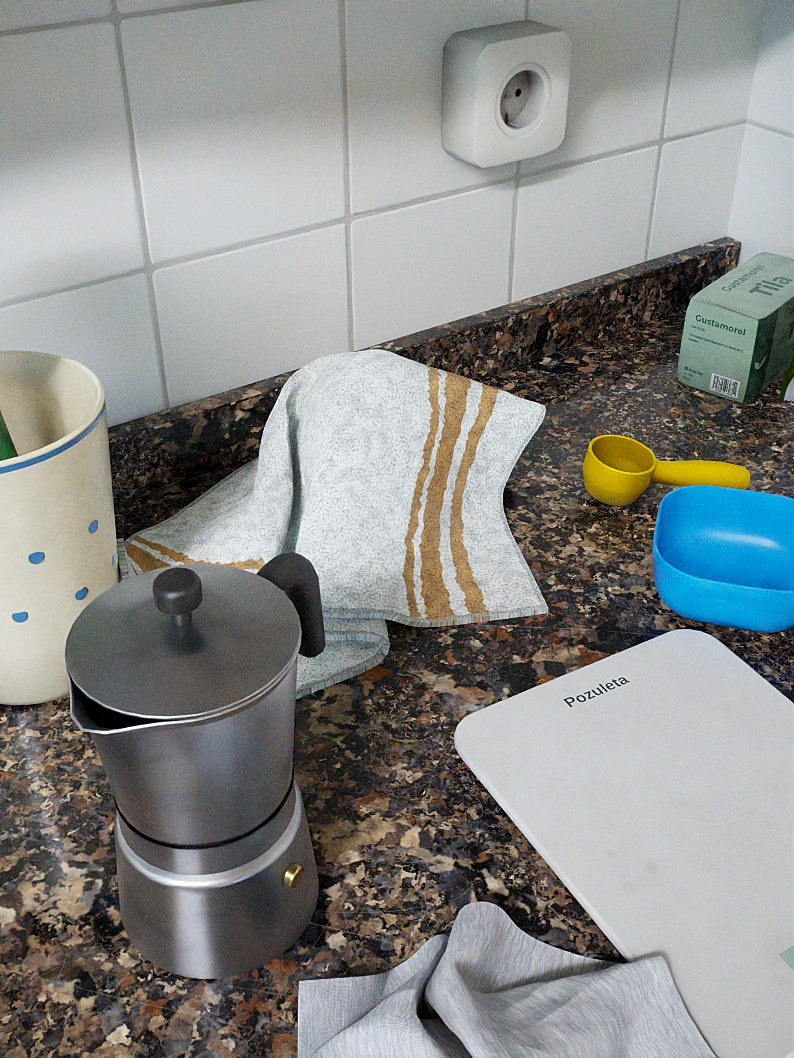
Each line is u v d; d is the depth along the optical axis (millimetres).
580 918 522
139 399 783
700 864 524
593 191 929
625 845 532
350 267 830
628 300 986
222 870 467
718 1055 450
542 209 907
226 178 741
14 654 606
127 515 780
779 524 722
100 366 755
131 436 770
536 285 944
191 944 484
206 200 740
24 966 503
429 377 728
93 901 530
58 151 672
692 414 886
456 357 904
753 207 1015
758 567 721
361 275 839
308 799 579
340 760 600
